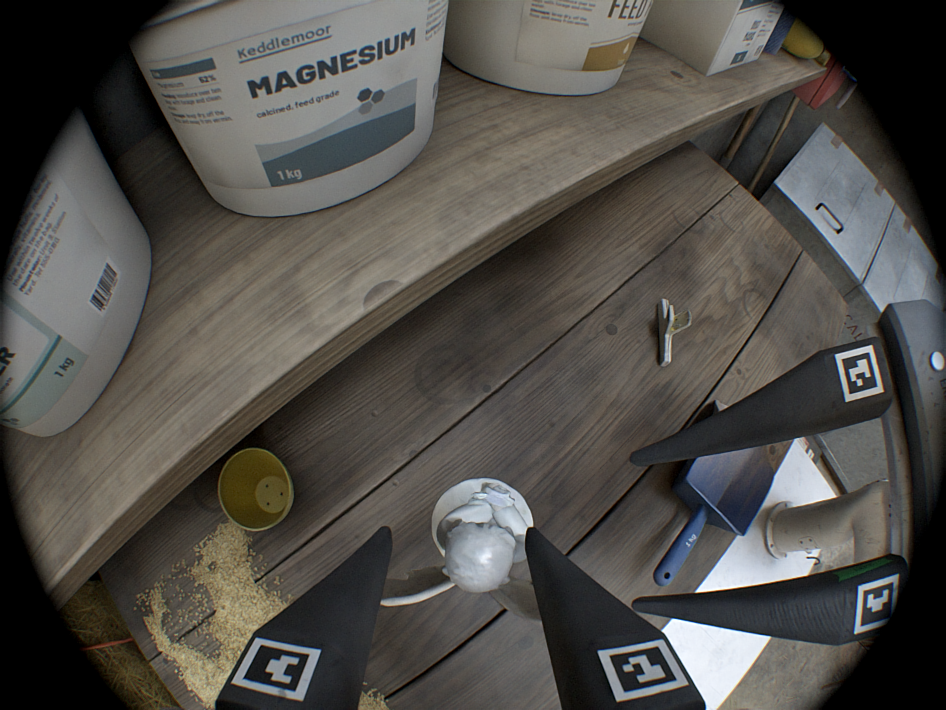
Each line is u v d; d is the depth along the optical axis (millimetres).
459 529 123
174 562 461
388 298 150
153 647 402
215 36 71
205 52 75
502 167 176
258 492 512
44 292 77
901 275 903
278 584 475
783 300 716
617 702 53
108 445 118
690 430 117
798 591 78
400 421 570
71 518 104
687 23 221
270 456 483
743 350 660
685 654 592
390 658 455
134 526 122
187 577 457
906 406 72
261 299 144
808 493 718
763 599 84
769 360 658
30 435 111
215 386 131
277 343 138
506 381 607
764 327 684
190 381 130
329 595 86
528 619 110
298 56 89
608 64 185
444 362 605
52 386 94
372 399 577
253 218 157
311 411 564
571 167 180
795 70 339
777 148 1390
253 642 63
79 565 102
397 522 522
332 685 60
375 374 590
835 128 1058
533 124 191
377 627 469
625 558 524
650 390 616
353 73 105
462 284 653
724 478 570
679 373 631
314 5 75
